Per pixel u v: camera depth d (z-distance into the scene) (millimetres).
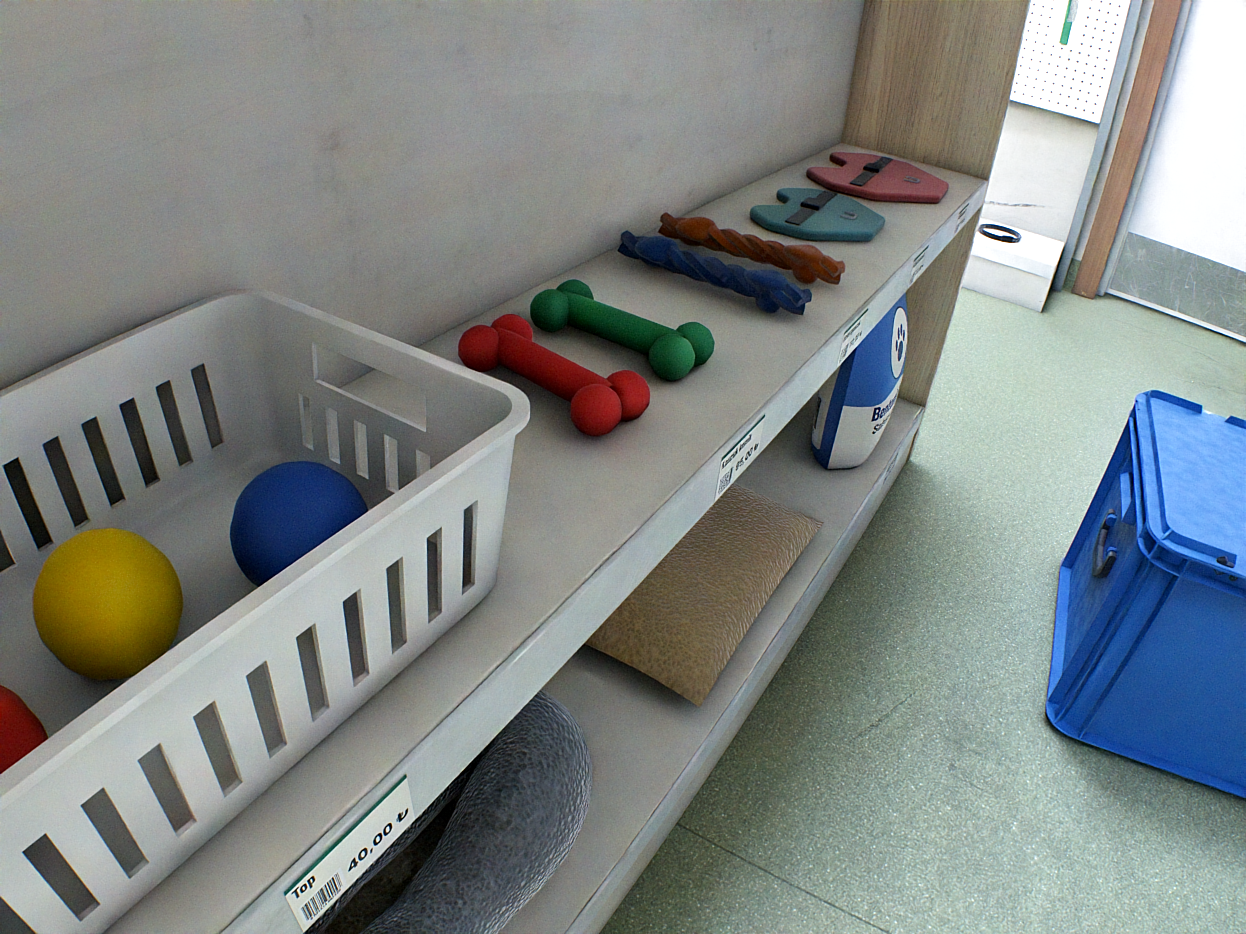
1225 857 813
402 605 325
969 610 1154
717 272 688
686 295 696
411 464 401
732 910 777
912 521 1320
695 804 878
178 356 401
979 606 1162
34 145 309
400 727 325
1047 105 2052
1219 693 841
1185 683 858
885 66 1160
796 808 879
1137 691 895
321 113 441
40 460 349
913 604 1159
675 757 788
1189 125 1942
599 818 728
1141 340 2041
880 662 1065
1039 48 1990
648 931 754
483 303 641
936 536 1291
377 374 555
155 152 363
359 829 296
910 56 1133
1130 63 1899
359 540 270
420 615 337
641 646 849
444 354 584
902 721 985
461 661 357
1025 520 1341
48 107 307
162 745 230
